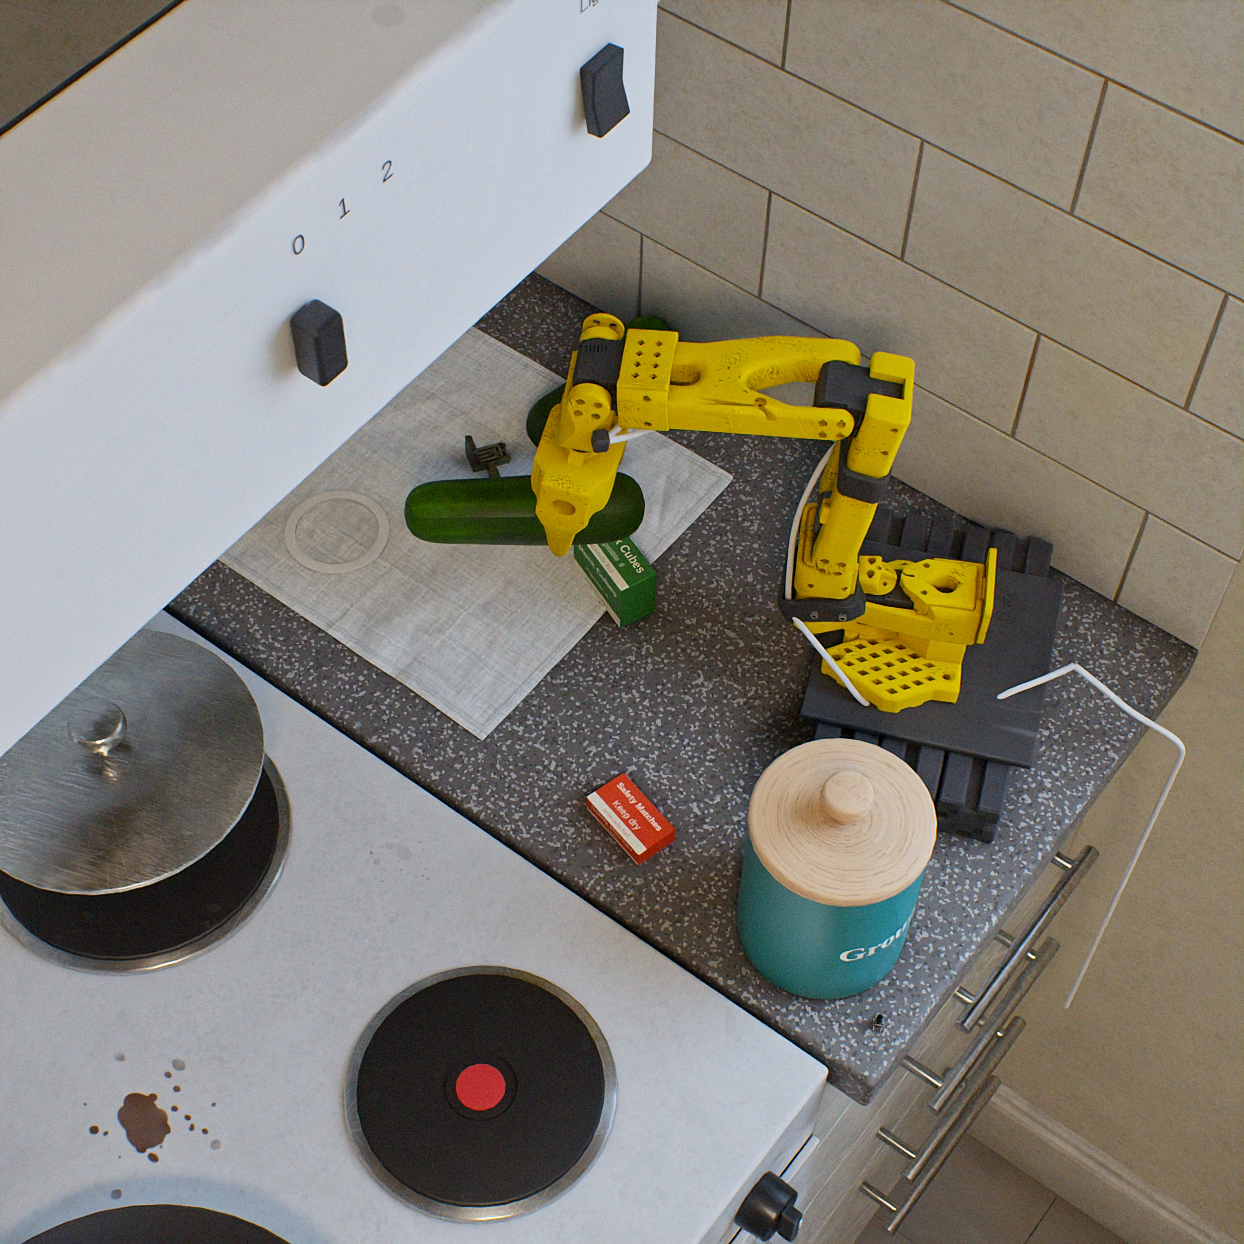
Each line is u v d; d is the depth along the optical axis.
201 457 0.605
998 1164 2.170
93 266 0.550
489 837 1.348
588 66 0.663
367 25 0.603
